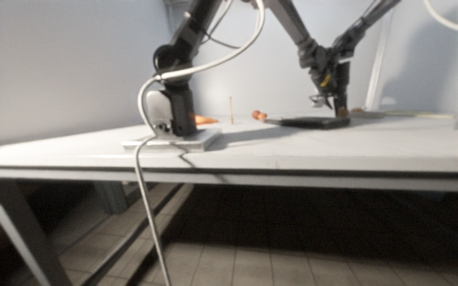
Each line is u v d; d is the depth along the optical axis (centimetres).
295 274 64.1
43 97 39.9
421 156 15.7
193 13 22.4
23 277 68.0
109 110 58.4
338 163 17.2
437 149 17.6
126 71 66.6
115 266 70.9
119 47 63.2
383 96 91.7
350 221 91.0
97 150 24.6
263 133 32.7
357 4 88.2
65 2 44.9
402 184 17.8
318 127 33.8
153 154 20.9
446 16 61.8
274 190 127.8
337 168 17.4
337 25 92.4
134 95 71.0
